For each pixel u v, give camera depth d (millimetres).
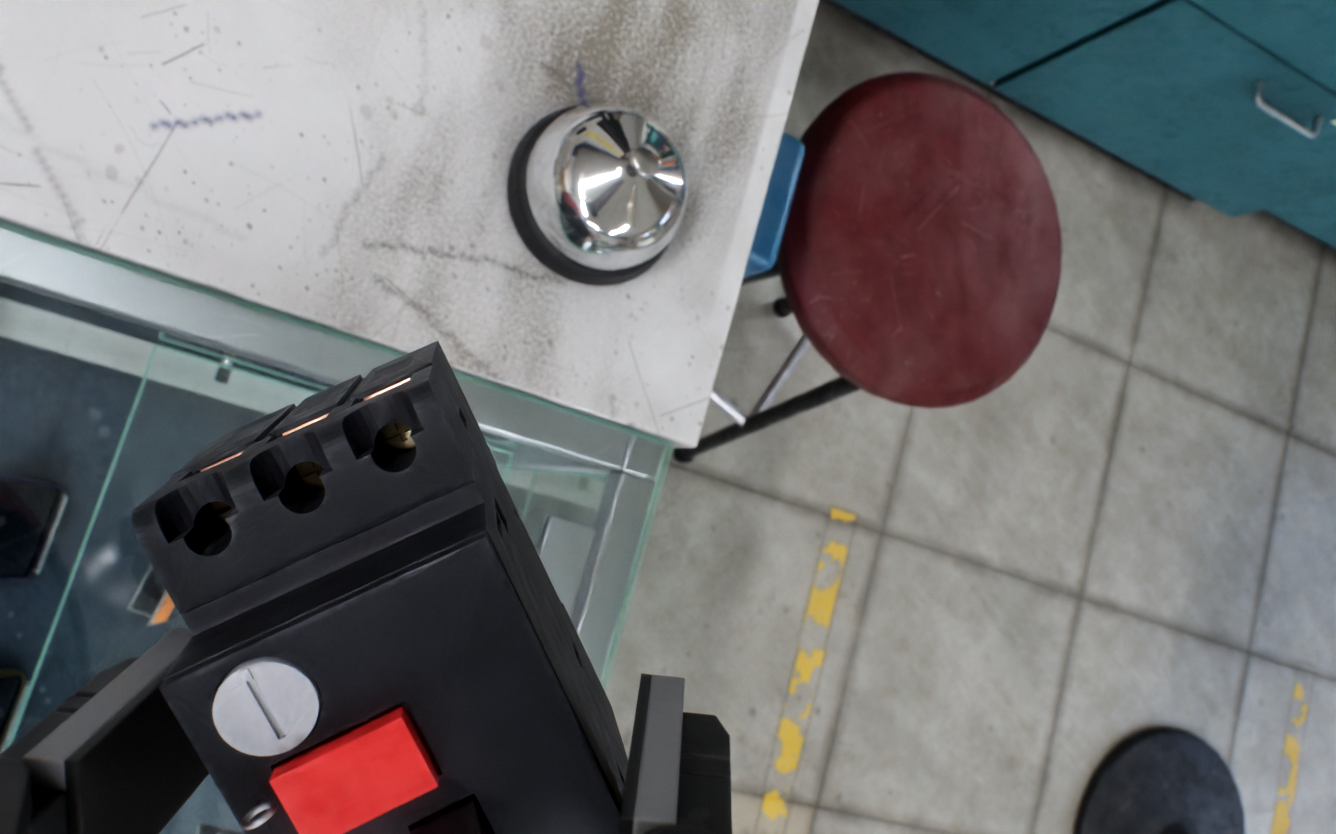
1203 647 1939
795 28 523
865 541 1651
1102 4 1380
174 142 408
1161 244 1931
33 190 389
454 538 136
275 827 133
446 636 133
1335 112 1474
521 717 137
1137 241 1908
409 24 446
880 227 888
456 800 137
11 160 386
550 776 139
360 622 130
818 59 1646
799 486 1606
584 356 473
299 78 427
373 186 438
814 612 1610
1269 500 2023
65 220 392
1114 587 1857
